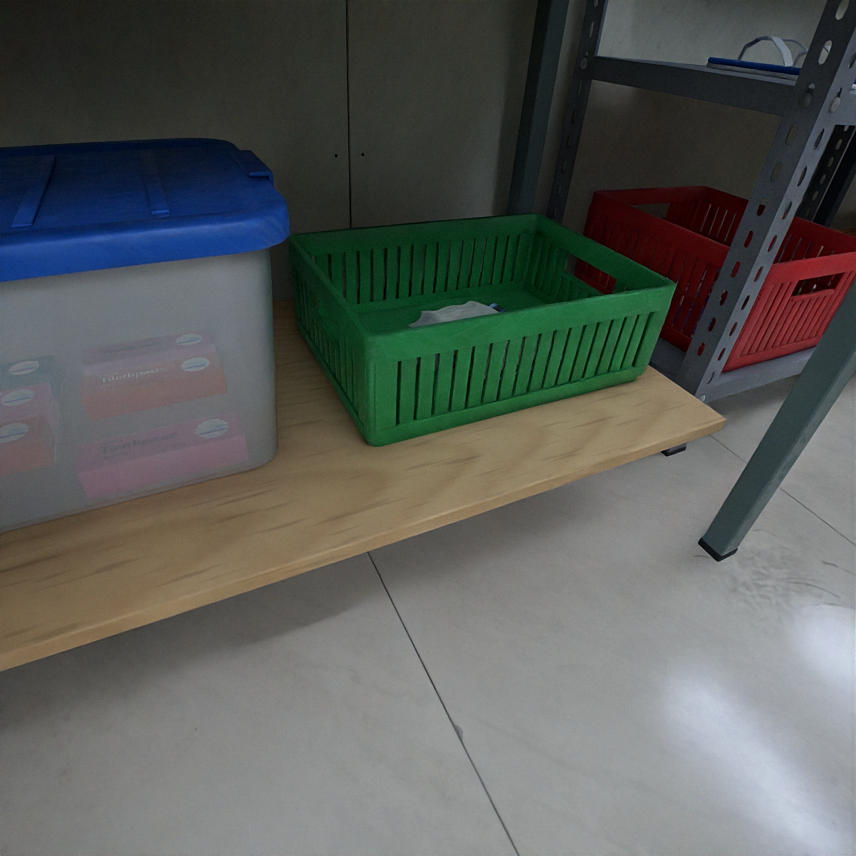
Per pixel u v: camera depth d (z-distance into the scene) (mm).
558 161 856
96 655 502
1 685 472
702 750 466
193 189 397
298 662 512
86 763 428
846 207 1347
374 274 710
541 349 546
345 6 624
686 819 422
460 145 795
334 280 690
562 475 516
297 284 646
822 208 1234
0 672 481
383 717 476
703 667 530
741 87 569
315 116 684
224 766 435
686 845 407
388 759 448
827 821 423
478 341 497
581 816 421
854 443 853
